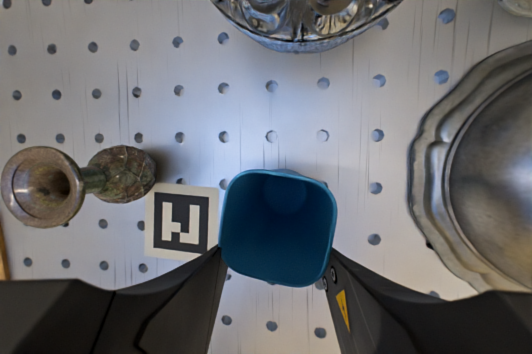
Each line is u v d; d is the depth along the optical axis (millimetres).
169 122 227
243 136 216
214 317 111
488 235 159
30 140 254
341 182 204
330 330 214
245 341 228
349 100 198
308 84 203
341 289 94
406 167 194
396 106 193
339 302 98
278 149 211
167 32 221
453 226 180
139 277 243
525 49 173
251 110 213
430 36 186
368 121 197
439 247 190
